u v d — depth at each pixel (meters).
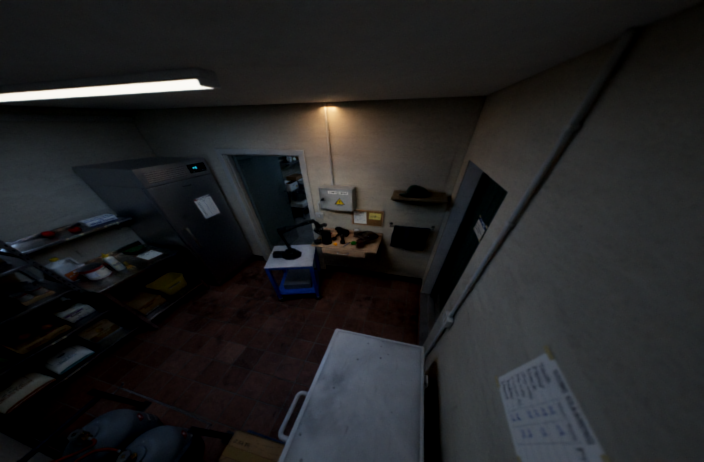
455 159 1.692
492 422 0.614
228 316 2.396
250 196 2.629
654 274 0.299
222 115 1.900
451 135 1.585
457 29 0.386
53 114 1.698
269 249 3.268
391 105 1.545
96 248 2.086
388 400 1.038
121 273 1.940
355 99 1.487
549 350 0.453
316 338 2.137
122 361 1.953
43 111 1.651
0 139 1.504
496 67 0.663
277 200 3.182
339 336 1.354
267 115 1.805
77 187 1.893
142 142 2.274
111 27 0.357
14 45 0.428
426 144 1.667
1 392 1.536
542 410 0.442
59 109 1.721
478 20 0.353
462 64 0.622
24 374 1.664
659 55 0.351
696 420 0.235
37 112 1.627
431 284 2.535
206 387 1.750
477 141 1.382
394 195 1.851
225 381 1.788
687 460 0.236
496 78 0.833
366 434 0.925
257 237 2.988
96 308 1.918
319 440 0.910
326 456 0.866
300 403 1.640
